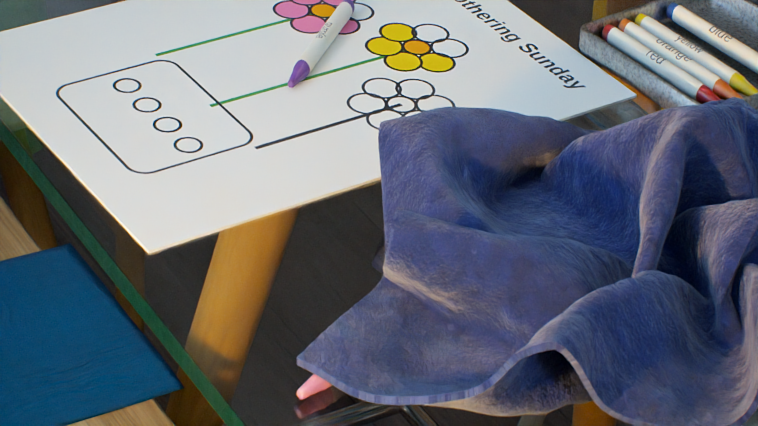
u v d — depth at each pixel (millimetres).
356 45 1184
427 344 952
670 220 988
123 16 1192
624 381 923
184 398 1615
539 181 1075
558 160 1064
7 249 1604
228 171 1067
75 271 1582
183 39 1175
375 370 929
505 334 957
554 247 963
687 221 1009
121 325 1531
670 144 998
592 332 915
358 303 960
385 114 1124
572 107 1145
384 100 1136
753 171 1033
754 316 946
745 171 1018
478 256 946
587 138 1054
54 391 1465
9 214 1643
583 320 913
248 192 1052
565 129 1066
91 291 1562
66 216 1039
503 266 946
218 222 1029
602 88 1165
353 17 1211
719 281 970
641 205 1001
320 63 1164
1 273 1573
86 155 1070
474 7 1232
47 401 1456
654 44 1187
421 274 949
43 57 1147
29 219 1964
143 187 1049
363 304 960
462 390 929
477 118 1053
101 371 1486
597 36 1185
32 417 1441
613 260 999
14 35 1165
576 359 896
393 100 1137
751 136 1034
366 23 1206
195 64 1153
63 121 1095
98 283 1572
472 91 1151
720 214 991
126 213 1029
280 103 1126
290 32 1191
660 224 980
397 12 1220
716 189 1022
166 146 1082
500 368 886
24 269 1579
